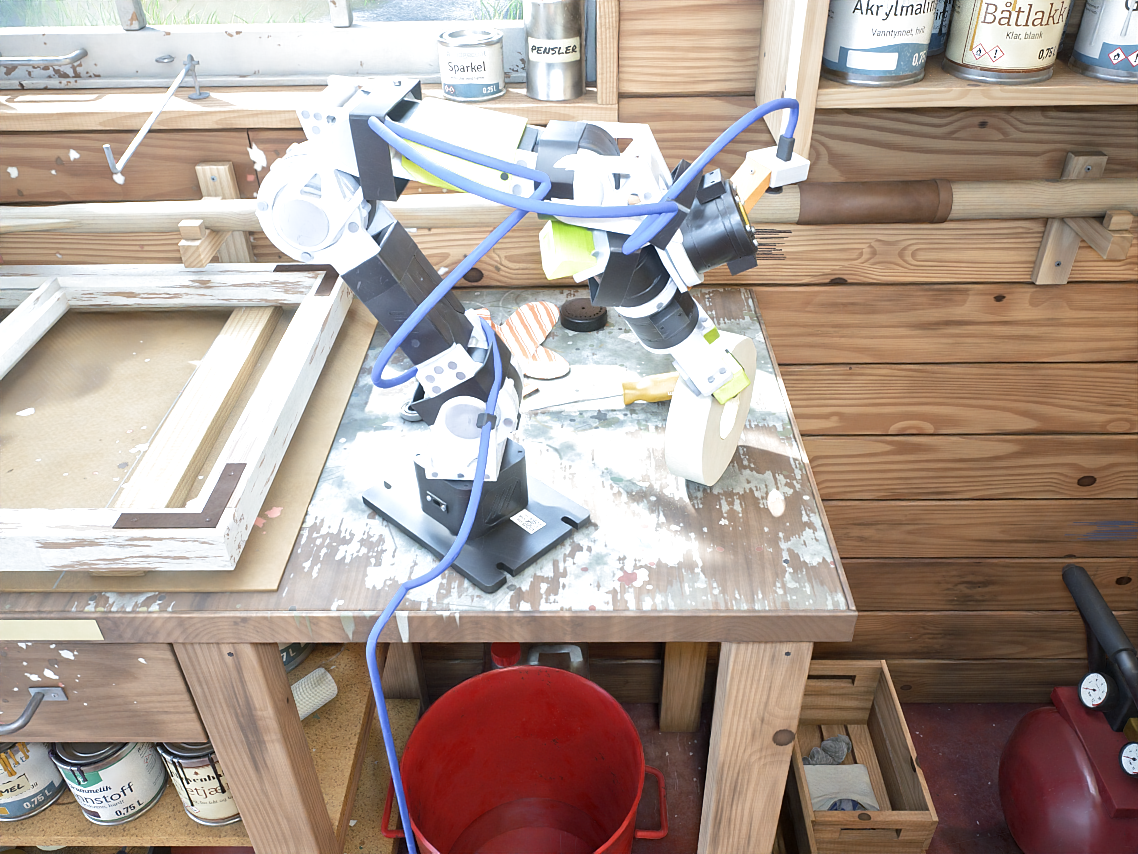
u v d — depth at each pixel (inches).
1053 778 48.78
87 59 45.82
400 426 38.03
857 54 33.97
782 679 32.94
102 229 42.77
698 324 29.08
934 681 66.26
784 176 27.57
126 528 29.16
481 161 23.72
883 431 53.47
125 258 47.66
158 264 45.00
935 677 66.00
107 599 30.26
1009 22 33.17
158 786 44.51
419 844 44.83
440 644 64.58
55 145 44.21
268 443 33.07
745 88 42.30
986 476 55.25
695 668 62.12
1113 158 43.95
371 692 50.22
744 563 31.15
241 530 30.42
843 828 58.56
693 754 64.67
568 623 29.61
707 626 29.61
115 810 43.02
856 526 57.68
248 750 35.79
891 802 60.54
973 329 49.44
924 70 36.11
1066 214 41.63
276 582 30.56
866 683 63.34
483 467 27.52
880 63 33.86
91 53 45.65
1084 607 42.96
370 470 35.65
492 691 51.52
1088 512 56.77
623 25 40.79
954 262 47.20
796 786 51.91
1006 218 42.12
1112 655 40.72
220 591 30.42
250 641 30.31
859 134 43.44
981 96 34.27
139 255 47.55
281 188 25.88
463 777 53.52
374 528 32.90
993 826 59.93
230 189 44.55
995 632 63.15
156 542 29.06
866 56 33.86
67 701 34.18
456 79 42.49
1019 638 63.47
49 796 44.29
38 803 43.93
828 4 32.32
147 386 40.56
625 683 66.82
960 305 48.61
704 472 32.48
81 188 45.45
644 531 32.54
